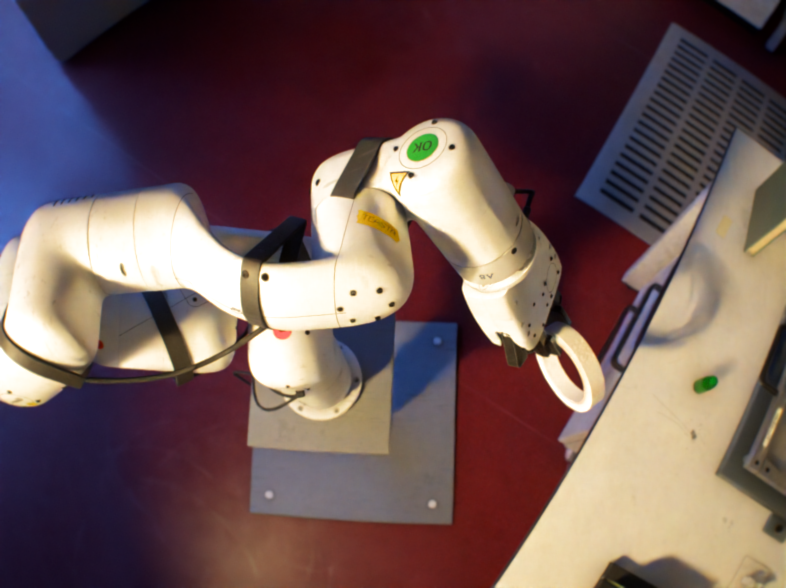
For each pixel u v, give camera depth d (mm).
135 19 1950
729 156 937
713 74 1873
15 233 1711
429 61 1868
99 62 1896
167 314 608
